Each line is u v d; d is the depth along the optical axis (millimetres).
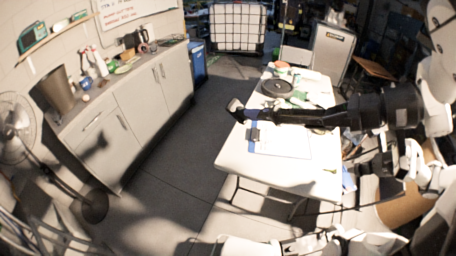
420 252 124
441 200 120
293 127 881
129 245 967
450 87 66
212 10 2753
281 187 656
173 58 1504
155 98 1448
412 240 182
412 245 167
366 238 463
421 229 163
